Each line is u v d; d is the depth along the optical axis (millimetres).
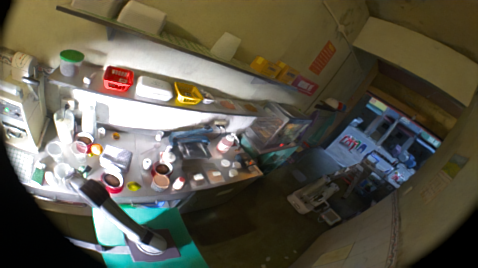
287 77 1176
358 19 1649
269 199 1773
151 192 576
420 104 2879
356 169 2426
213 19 812
